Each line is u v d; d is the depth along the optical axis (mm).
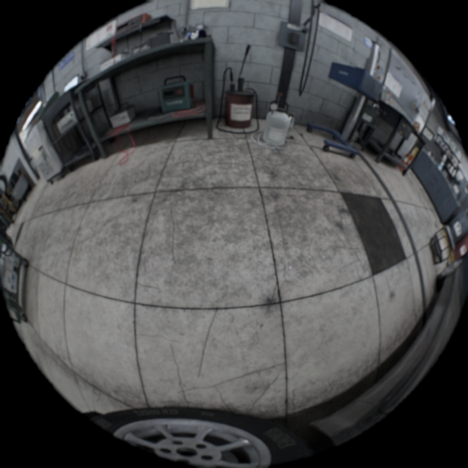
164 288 532
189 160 932
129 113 874
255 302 529
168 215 704
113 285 503
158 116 920
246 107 1033
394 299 487
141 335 418
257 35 513
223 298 532
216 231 674
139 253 595
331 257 632
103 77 399
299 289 557
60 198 753
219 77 956
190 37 337
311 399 274
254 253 631
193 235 658
